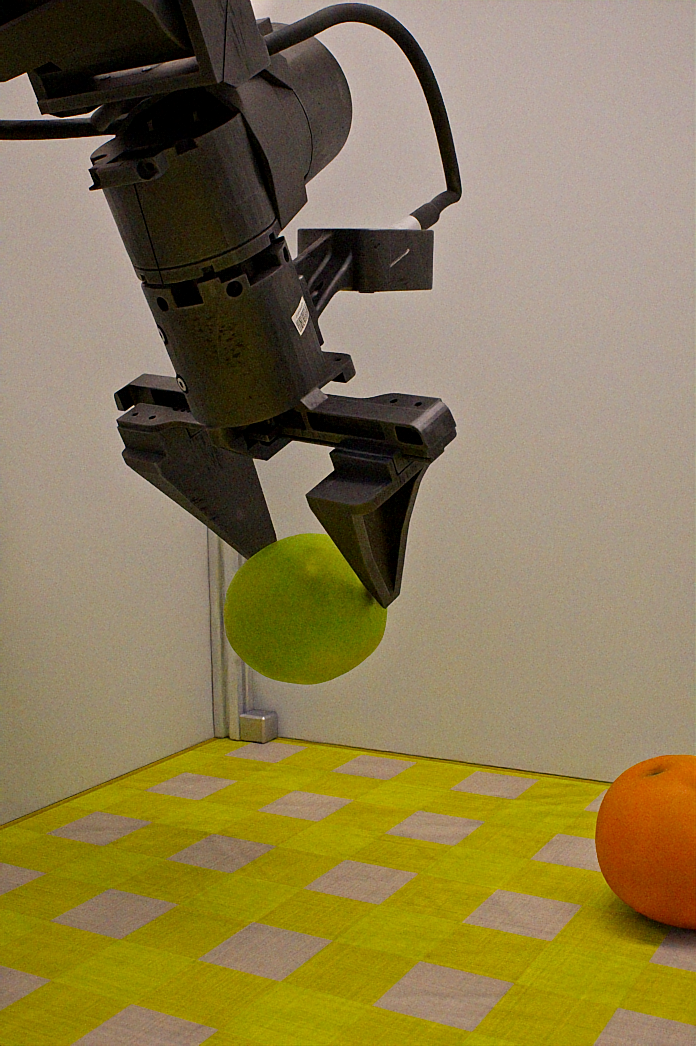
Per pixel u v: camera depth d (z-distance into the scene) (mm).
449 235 687
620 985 432
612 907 500
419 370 704
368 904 509
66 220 650
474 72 670
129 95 392
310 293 473
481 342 683
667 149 620
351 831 599
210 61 373
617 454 648
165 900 518
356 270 475
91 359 670
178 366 445
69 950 471
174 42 370
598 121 637
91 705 677
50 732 649
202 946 472
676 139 618
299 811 631
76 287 658
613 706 662
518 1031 402
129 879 543
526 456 675
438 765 709
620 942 467
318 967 452
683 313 624
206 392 442
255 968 452
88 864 562
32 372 630
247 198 411
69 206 651
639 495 644
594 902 506
